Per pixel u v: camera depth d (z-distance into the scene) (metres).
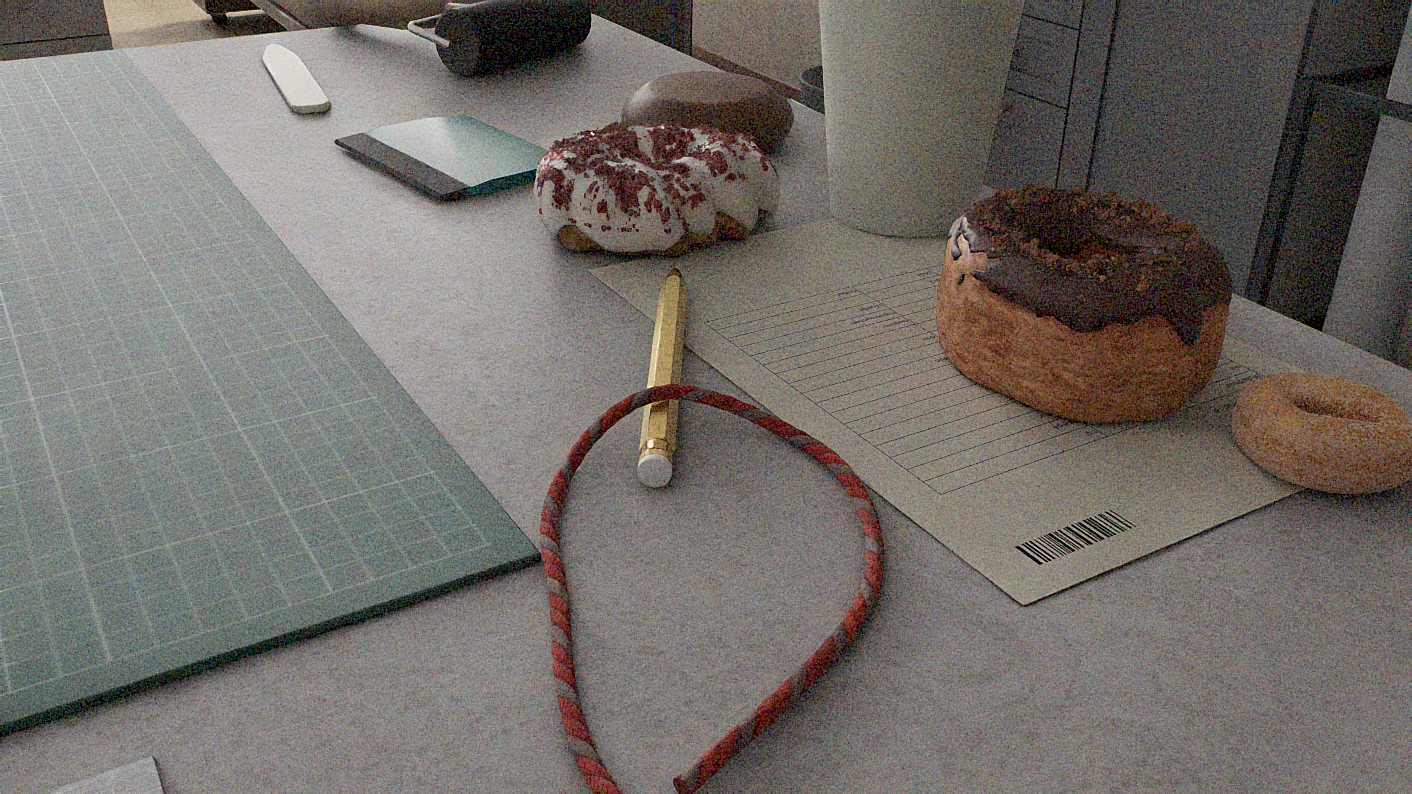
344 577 0.313
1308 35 1.919
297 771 0.260
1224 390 0.409
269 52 0.761
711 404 0.381
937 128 0.495
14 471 0.353
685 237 0.493
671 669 0.289
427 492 0.346
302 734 0.270
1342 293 1.985
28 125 0.633
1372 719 0.278
